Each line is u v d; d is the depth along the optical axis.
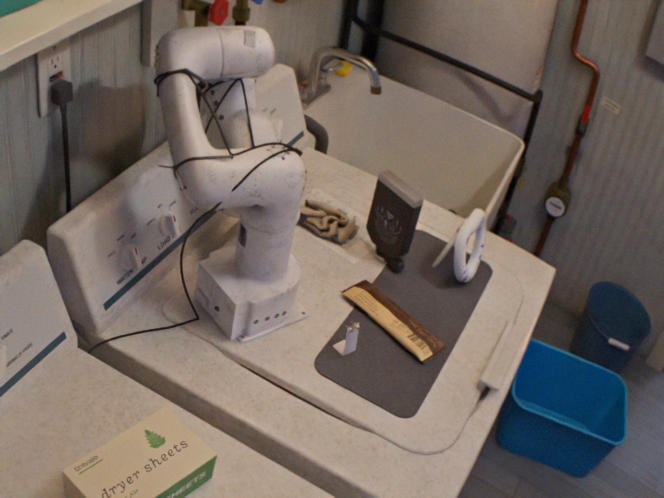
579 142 2.096
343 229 1.315
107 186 1.174
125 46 1.224
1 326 1.049
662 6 1.569
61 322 1.134
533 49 1.723
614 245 2.263
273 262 1.120
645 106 1.882
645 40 1.749
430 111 1.880
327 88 1.818
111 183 1.179
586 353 2.298
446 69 1.824
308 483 1.018
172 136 1.033
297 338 1.184
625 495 2.020
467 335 1.190
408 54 1.890
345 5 1.891
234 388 1.127
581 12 1.811
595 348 2.247
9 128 1.099
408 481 1.015
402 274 1.281
